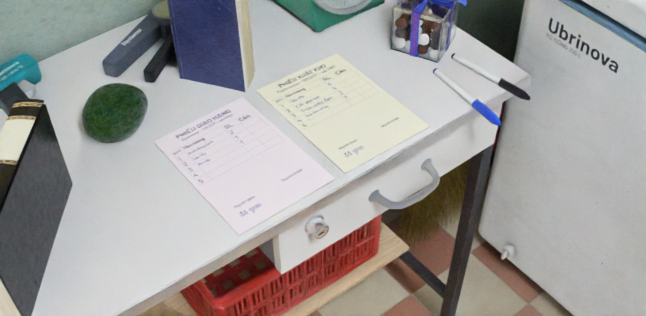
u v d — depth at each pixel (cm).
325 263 147.4
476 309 168.6
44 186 84.0
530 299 170.1
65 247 86.5
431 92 106.5
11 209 74.5
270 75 109.7
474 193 127.6
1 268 71.7
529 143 147.4
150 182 94.3
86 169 96.1
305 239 97.9
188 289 146.3
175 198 92.2
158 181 94.4
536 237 159.0
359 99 105.0
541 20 129.3
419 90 106.9
